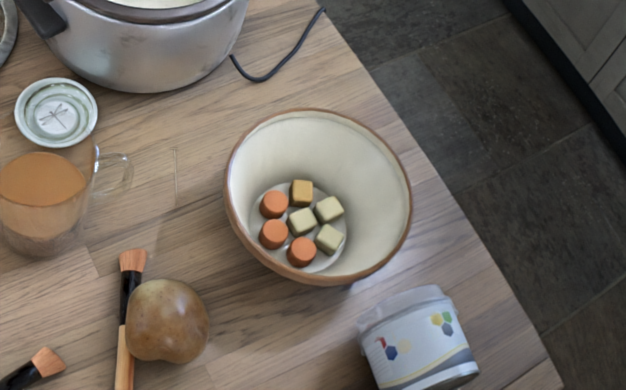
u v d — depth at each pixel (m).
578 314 1.678
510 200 1.865
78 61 0.958
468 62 2.110
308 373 0.790
